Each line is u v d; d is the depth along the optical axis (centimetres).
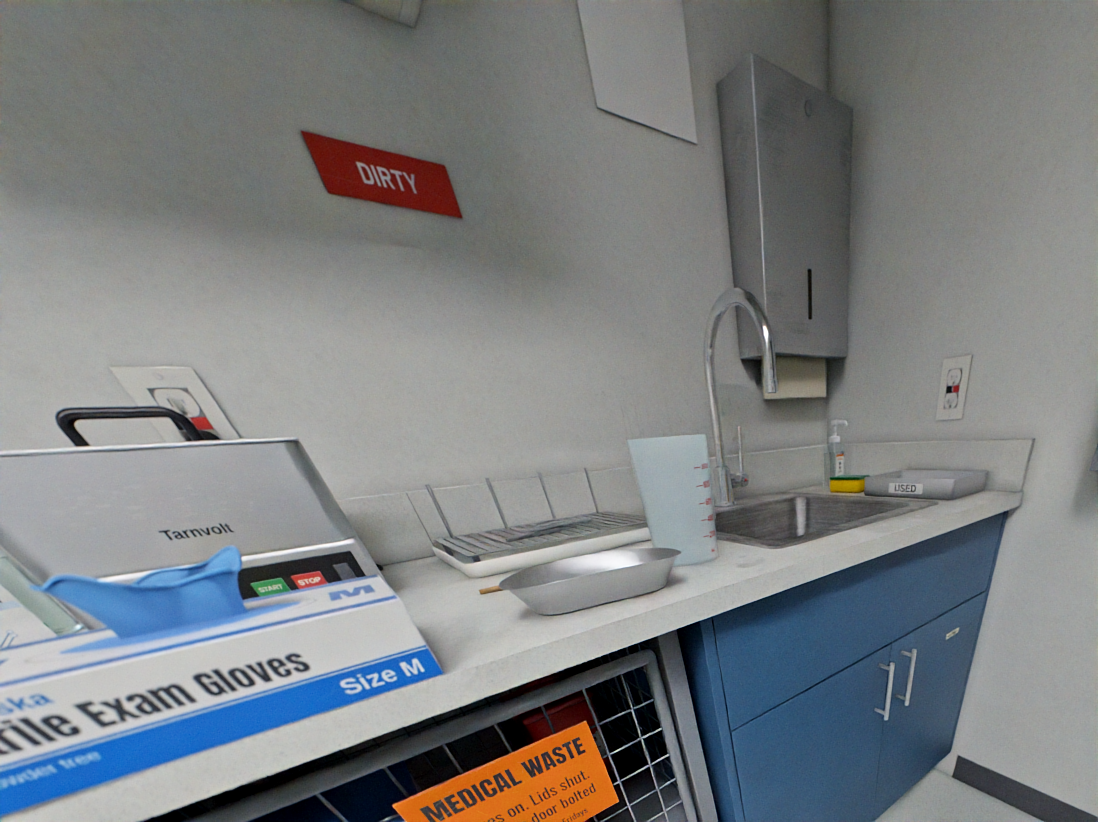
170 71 46.8
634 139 74.1
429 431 71.3
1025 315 85.5
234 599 30.2
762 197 82.2
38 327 47.5
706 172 82.9
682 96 75.8
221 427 57.5
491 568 61.7
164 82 46.8
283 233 55.2
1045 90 71.4
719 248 89.6
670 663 57.4
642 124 73.9
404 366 66.7
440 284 65.8
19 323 46.7
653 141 75.9
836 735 89.6
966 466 103.3
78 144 45.2
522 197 68.0
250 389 58.2
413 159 59.5
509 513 81.5
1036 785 131.0
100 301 49.2
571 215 72.6
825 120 84.3
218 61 48.3
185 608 28.8
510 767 48.0
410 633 33.3
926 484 95.3
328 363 61.7
